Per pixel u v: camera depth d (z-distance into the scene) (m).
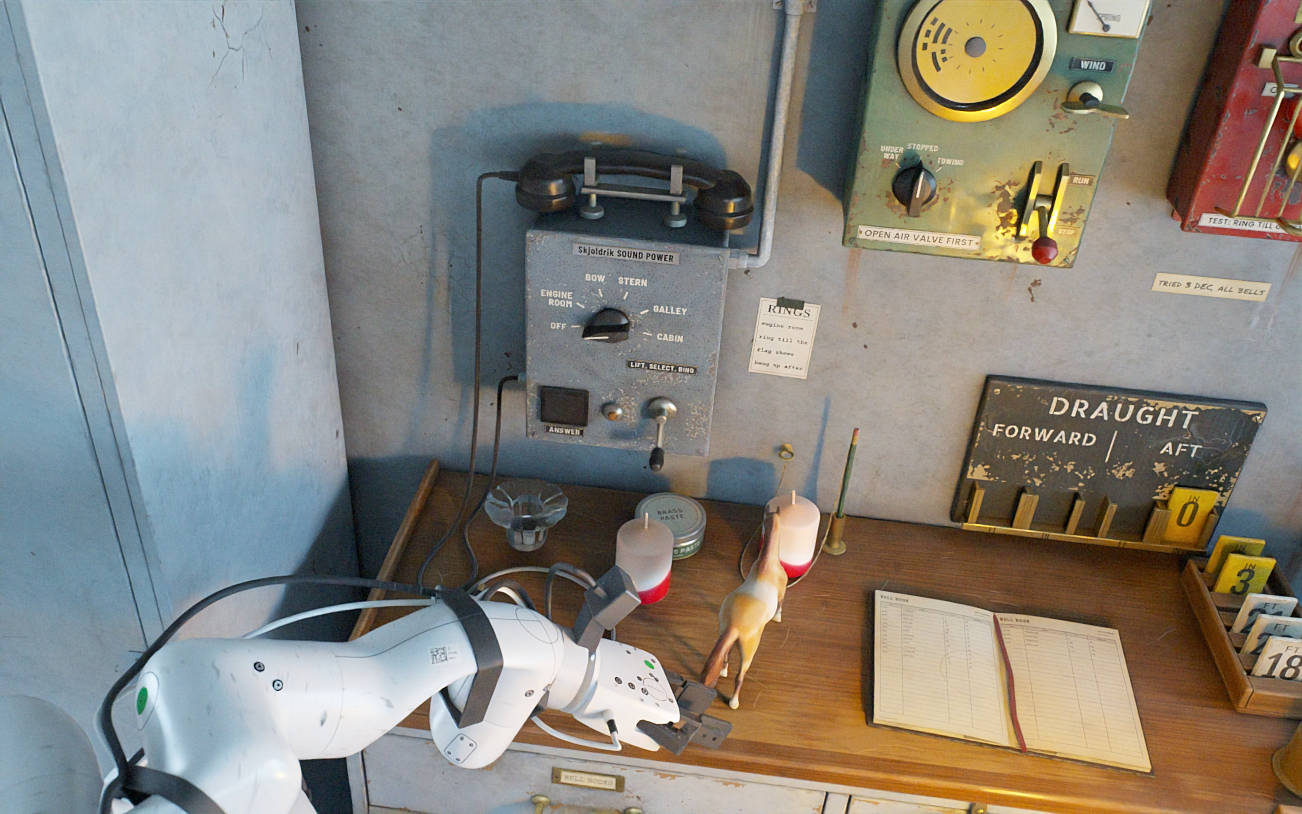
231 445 1.184
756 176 1.300
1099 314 1.343
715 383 1.324
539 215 1.281
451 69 1.273
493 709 0.911
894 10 1.076
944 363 1.405
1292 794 1.192
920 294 1.357
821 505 1.549
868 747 1.215
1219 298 1.314
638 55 1.239
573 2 1.216
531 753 1.263
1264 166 1.140
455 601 0.894
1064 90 1.098
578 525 1.500
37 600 1.103
